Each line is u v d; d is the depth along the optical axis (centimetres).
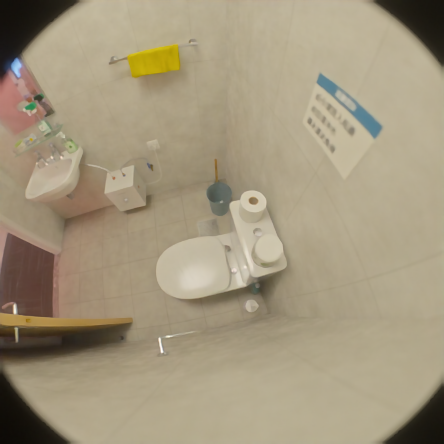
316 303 58.6
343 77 25.5
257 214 76.7
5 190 91.3
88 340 121.9
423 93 13.1
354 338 27.5
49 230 144.5
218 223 172.1
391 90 17.7
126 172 140.1
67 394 21.2
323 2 18.7
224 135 143.5
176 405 20.5
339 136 32.8
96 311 134.0
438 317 16.0
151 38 65.3
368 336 25.2
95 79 73.7
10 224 94.3
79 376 33.9
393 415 6.9
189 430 13.8
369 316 33.1
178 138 134.4
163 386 29.0
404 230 23.0
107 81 78.0
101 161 128.5
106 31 53.1
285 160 60.4
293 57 36.2
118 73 76.5
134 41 63.7
